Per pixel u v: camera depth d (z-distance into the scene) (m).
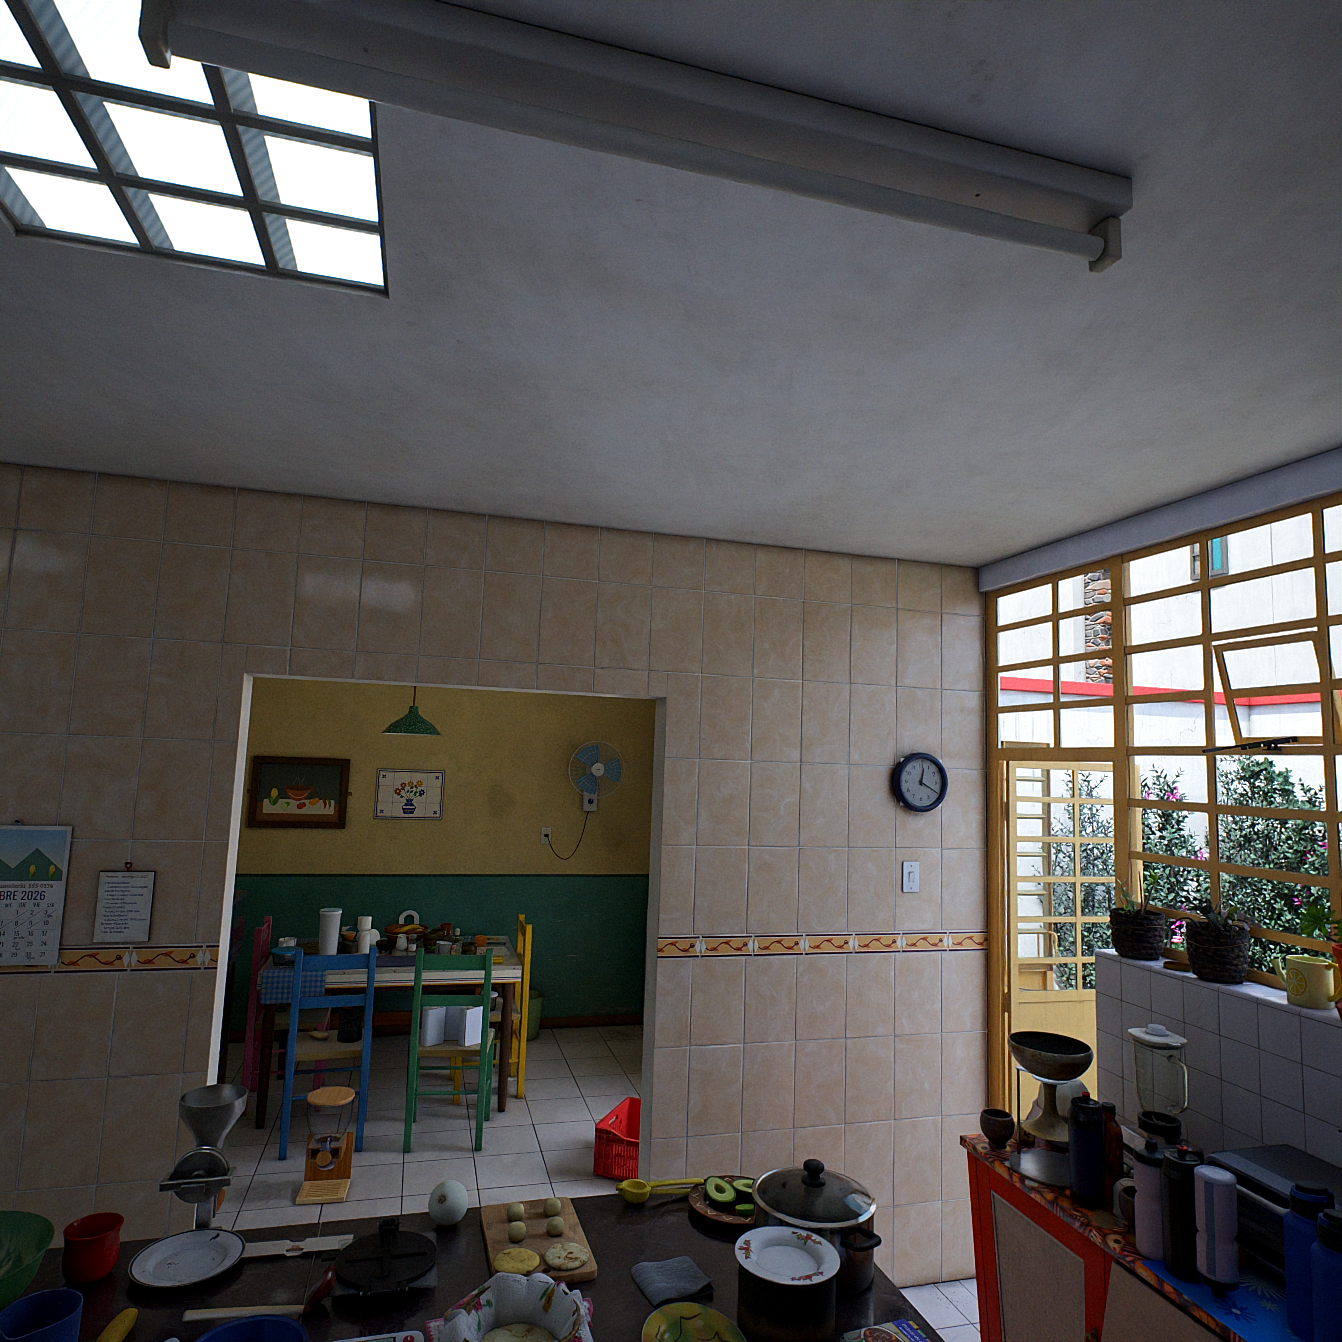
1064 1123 2.275
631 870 6.319
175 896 2.659
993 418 2.055
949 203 1.165
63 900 2.573
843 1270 1.660
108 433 2.369
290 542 2.849
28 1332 1.293
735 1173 3.036
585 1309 1.523
